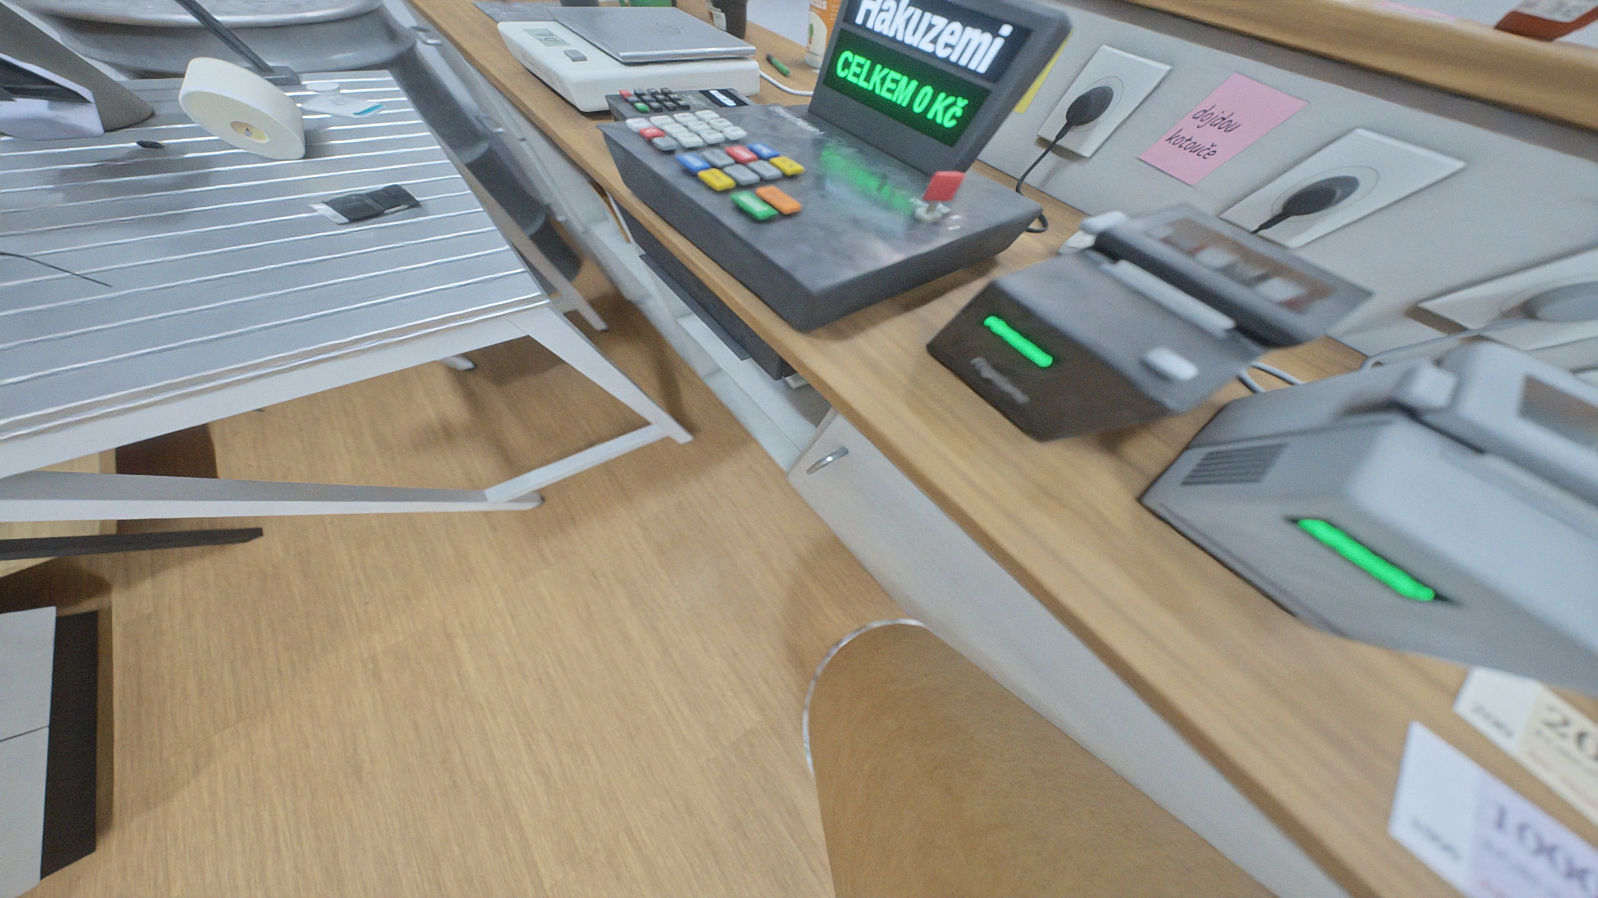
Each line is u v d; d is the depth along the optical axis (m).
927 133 0.277
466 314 0.324
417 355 0.343
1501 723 0.171
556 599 0.866
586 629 0.840
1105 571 0.191
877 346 0.263
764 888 0.659
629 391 0.620
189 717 0.700
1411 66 0.224
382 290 0.322
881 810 0.438
